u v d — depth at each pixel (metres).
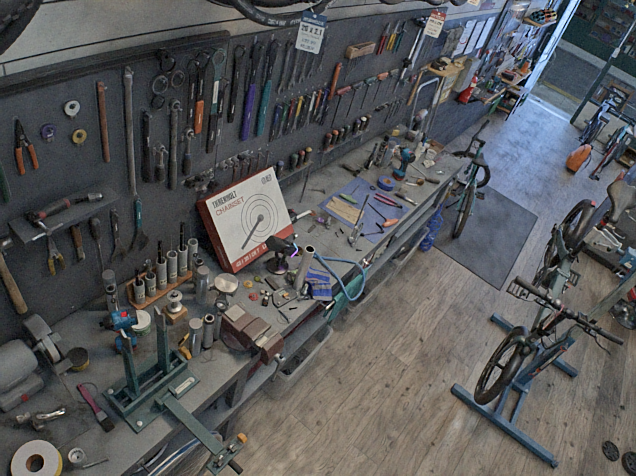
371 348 2.829
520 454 2.496
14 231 1.050
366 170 2.640
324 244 2.096
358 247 2.141
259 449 2.184
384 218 2.346
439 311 3.219
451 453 2.411
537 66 6.537
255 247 1.858
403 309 3.147
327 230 2.176
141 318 1.495
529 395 2.841
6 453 1.110
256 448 2.184
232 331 1.564
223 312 1.675
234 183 1.825
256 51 1.451
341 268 2.008
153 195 1.492
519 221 4.419
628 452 2.605
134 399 1.292
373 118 2.748
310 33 0.954
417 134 3.109
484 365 2.945
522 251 4.050
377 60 2.298
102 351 1.429
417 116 2.929
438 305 3.261
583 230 2.433
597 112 6.500
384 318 3.042
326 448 2.274
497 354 2.628
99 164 1.215
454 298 3.358
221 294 1.581
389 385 2.656
